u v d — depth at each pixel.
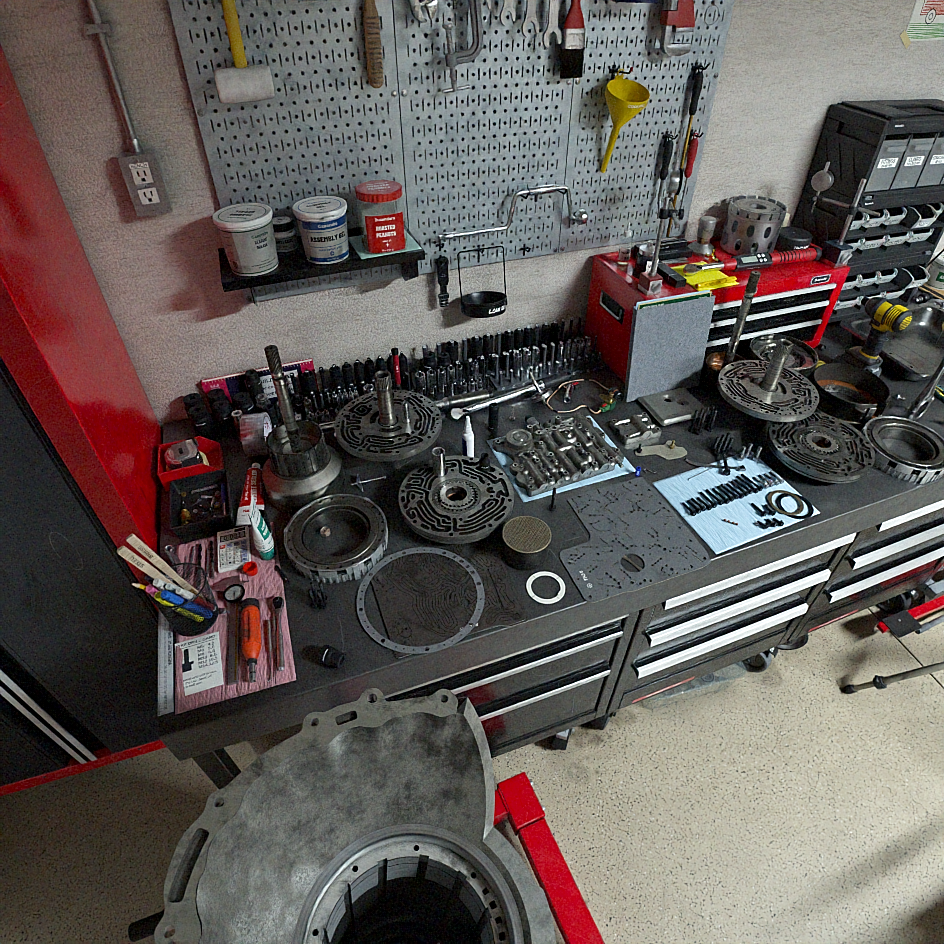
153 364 1.417
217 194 1.214
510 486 1.277
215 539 1.234
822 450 1.363
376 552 1.166
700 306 1.488
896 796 1.651
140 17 0.996
